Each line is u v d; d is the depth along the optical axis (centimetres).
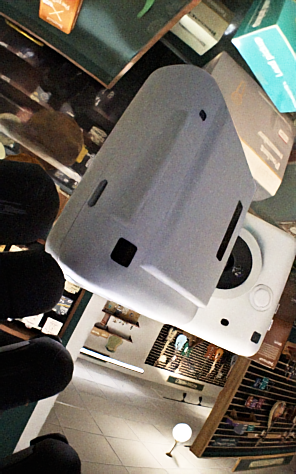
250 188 19.2
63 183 55.5
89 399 416.3
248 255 25.2
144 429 391.9
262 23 20.0
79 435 291.9
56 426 287.3
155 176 11.5
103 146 13.7
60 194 157.1
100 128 59.4
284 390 309.5
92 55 50.4
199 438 259.4
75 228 11.7
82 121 57.4
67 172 55.8
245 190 18.6
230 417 253.7
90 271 11.1
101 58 50.3
